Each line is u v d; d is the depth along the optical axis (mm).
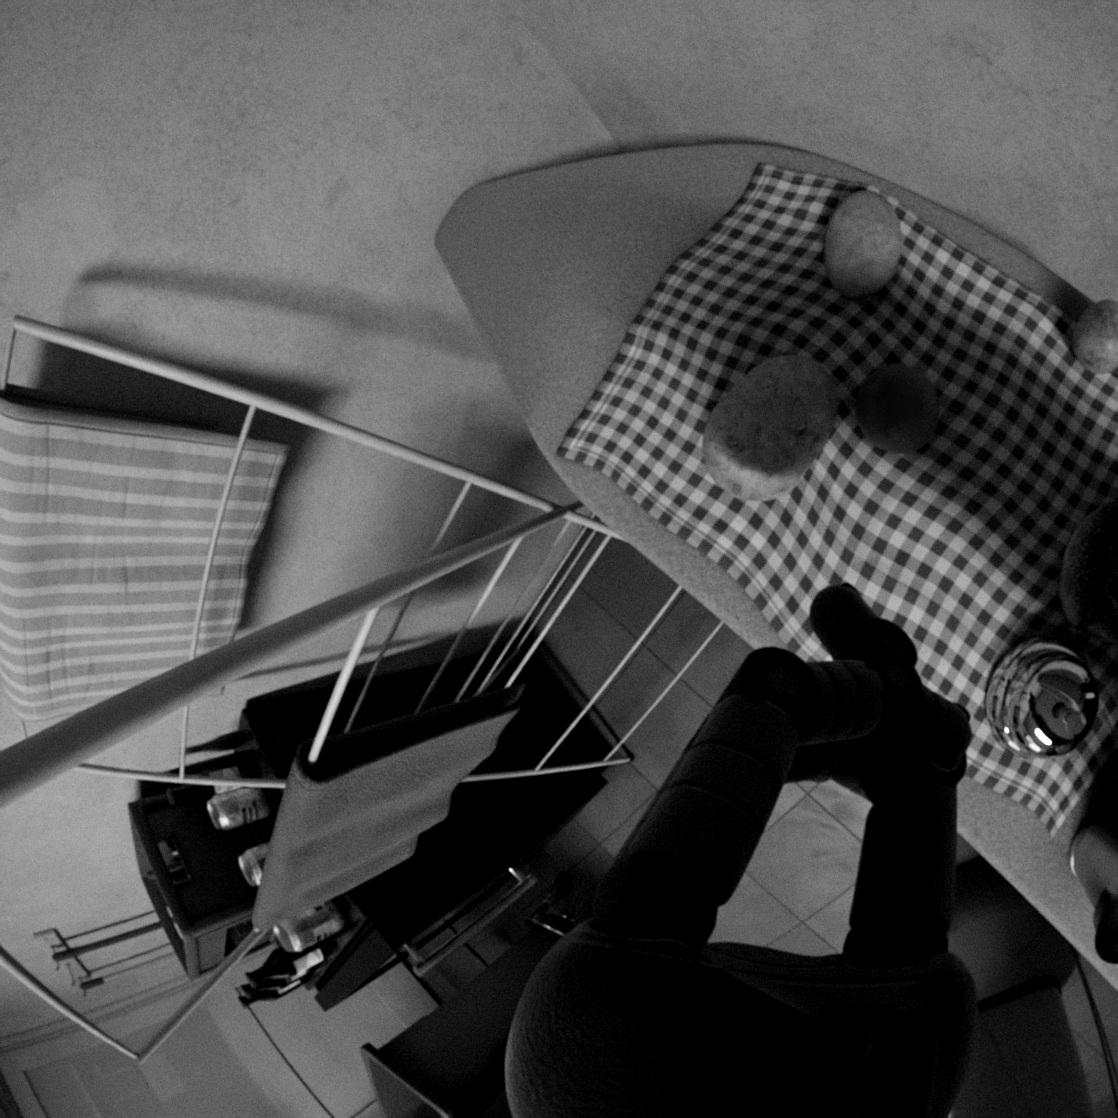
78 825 559
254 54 228
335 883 495
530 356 422
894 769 119
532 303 421
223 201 319
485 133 457
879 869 96
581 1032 58
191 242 322
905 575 269
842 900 991
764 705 106
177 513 405
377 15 267
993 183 231
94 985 705
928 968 64
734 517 331
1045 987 506
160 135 226
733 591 334
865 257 248
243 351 446
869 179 261
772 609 316
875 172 333
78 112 150
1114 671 187
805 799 1068
